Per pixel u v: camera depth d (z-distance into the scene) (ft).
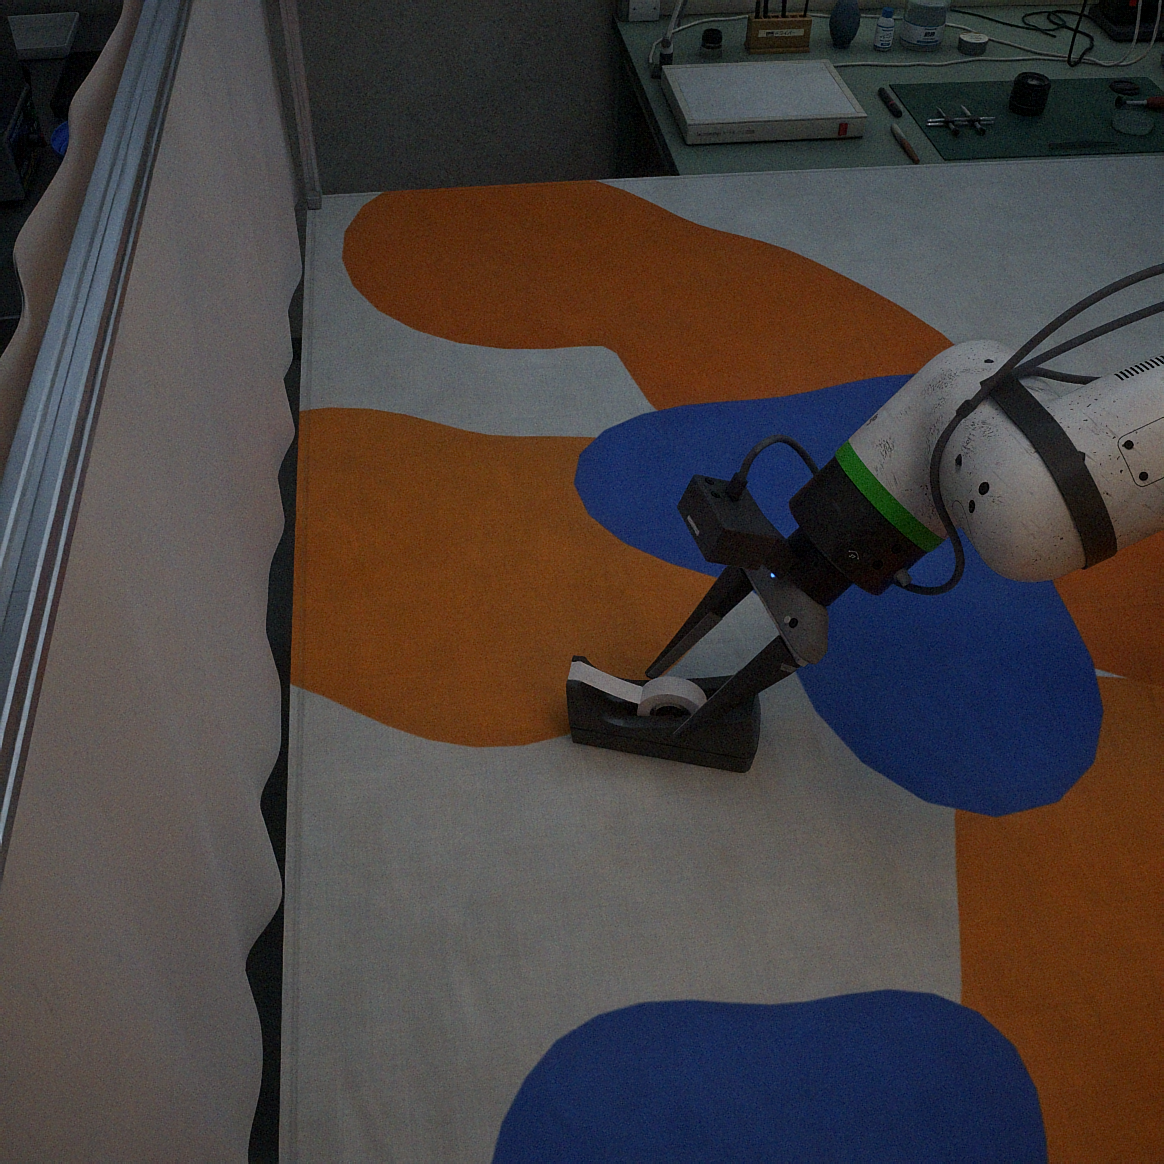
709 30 7.633
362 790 3.386
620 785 3.410
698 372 4.741
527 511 4.180
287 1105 2.782
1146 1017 2.949
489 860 3.239
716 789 3.404
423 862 3.232
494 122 8.681
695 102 6.910
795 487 4.284
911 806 3.372
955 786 3.419
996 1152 2.726
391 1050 2.877
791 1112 2.787
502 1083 2.827
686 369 4.753
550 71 8.485
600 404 4.594
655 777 3.430
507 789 3.396
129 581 2.141
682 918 3.128
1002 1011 2.960
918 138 6.950
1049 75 7.597
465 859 3.240
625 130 8.575
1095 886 3.202
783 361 4.799
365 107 8.480
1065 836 3.308
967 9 8.327
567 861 3.240
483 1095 2.807
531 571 3.982
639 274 5.220
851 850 3.273
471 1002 2.964
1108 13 8.026
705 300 5.089
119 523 2.104
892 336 4.929
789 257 5.333
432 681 3.659
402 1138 2.736
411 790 3.389
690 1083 2.832
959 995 2.988
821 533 3.061
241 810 2.802
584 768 3.448
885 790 3.408
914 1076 2.847
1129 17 7.958
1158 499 2.514
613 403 4.599
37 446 1.408
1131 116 7.196
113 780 1.941
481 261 5.276
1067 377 2.905
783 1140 2.743
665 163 7.171
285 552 8.267
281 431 4.311
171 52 2.193
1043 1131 2.758
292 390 9.504
